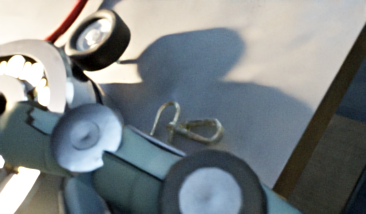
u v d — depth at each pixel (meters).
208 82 0.292
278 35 0.285
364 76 1.176
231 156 0.079
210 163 0.079
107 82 0.350
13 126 0.092
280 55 0.274
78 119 0.090
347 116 0.878
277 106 0.251
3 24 0.532
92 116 0.090
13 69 0.305
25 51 0.301
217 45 0.310
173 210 0.075
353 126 0.839
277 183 0.229
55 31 0.415
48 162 0.091
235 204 0.074
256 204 0.074
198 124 0.267
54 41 0.419
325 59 0.254
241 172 0.077
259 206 0.074
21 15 0.521
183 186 0.077
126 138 0.089
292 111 0.244
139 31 0.371
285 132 0.238
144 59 0.343
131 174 0.082
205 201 0.075
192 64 0.311
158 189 0.080
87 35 0.341
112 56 0.317
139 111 0.309
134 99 0.320
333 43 0.258
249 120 0.255
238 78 0.280
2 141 0.092
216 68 0.296
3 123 0.093
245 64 0.284
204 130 0.268
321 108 0.246
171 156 0.087
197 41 0.324
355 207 0.764
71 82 0.252
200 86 0.293
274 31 0.289
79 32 0.341
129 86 0.332
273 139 0.239
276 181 0.224
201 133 0.268
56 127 0.090
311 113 0.237
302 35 0.275
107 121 0.089
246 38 0.299
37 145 0.090
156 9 0.378
